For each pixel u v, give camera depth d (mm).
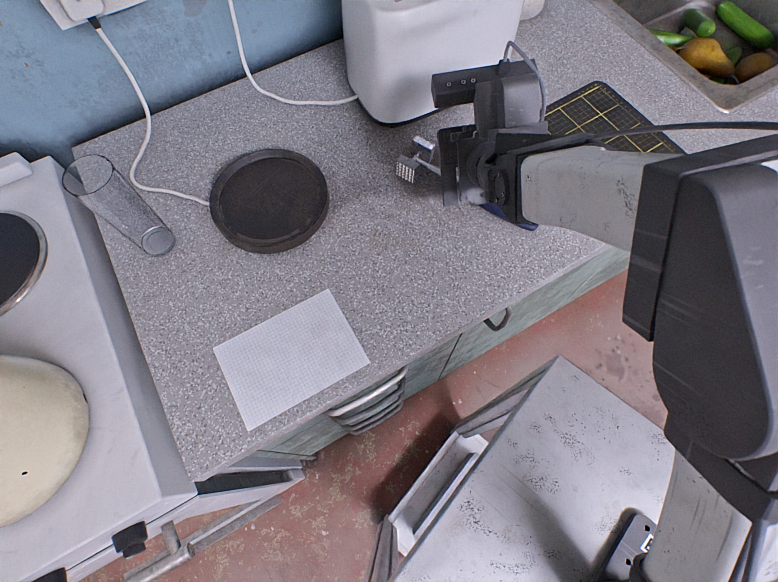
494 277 597
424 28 557
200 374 553
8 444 415
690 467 229
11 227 622
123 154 696
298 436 857
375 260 611
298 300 590
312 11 734
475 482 463
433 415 1397
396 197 652
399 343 563
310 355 559
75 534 474
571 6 812
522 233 624
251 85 749
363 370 550
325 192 632
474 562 434
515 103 392
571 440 477
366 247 620
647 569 293
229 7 616
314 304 587
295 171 655
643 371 1438
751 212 159
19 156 651
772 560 214
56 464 460
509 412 721
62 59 606
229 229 620
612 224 259
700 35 926
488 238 622
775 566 218
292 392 541
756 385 158
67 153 720
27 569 462
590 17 799
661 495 454
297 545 1262
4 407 420
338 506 1300
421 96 657
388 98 643
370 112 692
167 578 1237
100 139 709
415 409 1406
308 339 568
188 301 593
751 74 893
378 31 554
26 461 429
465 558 436
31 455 433
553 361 515
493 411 776
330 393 540
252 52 739
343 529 1276
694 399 191
